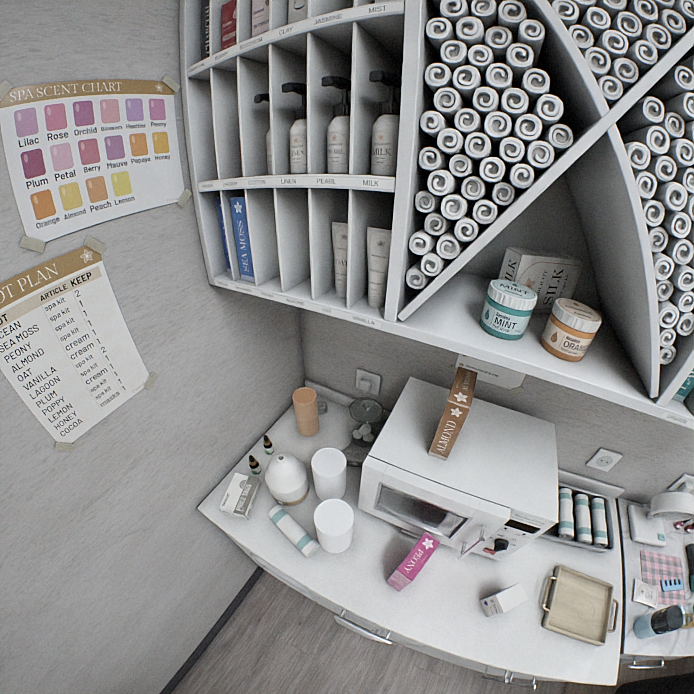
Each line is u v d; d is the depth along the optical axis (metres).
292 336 0.908
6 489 0.234
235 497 0.679
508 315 0.343
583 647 0.340
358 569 0.571
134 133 0.301
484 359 0.351
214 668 0.766
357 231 0.370
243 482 0.719
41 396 0.289
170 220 0.422
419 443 0.560
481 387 0.726
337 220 0.432
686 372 0.212
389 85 0.259
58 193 0.242
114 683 0.378
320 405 0.985
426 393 0.683
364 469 0.529
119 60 0.221
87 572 0.368
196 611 0.746
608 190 0.225
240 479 0.725
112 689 0.365
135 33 0.213
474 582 0.528
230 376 0.694
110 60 0.210
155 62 0.266
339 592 0.524
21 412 0.261
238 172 0.428
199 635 0.783
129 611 0.469
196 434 0.628
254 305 0.703
